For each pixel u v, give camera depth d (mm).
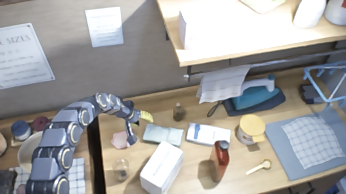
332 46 1321
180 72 1208
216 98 961
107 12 897
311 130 1195
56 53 977
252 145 1161
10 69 979
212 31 695
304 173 1082
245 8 835
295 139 1169
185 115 1242
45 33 905
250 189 1052
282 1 837
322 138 1173
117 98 832
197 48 730
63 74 1060
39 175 517
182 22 693
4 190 954
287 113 1257
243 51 733
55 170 519
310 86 1318
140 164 1104
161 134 1142
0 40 879
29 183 516
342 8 754
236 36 728
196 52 723
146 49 1060
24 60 964
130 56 1068
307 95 1286
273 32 773
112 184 1056
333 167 1098
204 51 726
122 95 1236
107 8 886
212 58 725
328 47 1320
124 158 1118
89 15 891
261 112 1258
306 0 732
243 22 797
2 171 1010
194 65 1195
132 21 948
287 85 1353
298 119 1225
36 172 521
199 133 1159
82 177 1016
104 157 1119
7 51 918
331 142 1160
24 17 842
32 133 1115
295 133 1185
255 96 1220
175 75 1216
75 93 1156
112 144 1150
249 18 808
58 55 986
